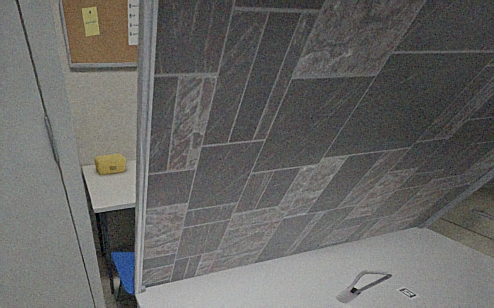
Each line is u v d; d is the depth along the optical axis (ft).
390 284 2.220
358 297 2.105
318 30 0.991
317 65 1.100
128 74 3.621
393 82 1.284
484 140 1.941
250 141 1.313
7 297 2.542
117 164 3.995
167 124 1.112
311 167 1.609
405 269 2.373
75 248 2.273
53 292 2.708
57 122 1.423
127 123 4.158
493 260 2.462
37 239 2.058
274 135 1.328
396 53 1.164
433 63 1.264
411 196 2.317
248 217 1.836
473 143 1.930
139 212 1.413
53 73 1.246
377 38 1.084
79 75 3.461
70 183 1.747
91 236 2.213
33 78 1.239
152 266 1.977
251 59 1.003
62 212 1.920
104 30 3.147
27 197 1.735
